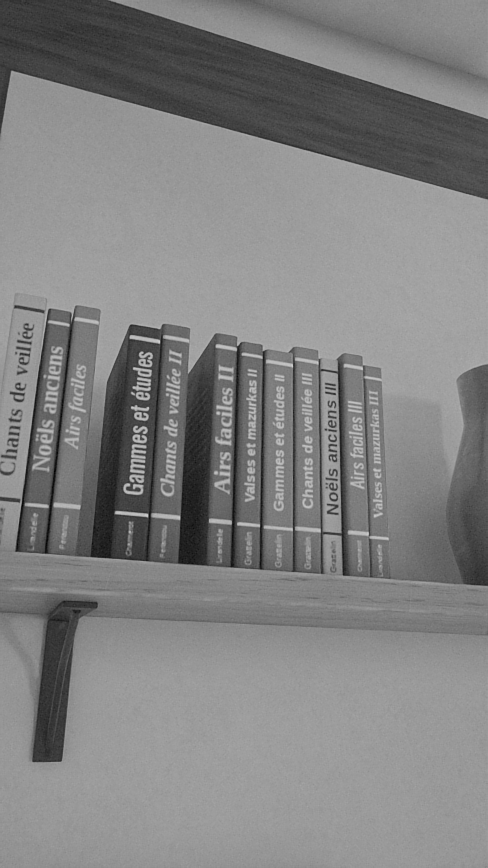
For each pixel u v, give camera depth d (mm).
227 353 511
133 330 485
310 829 578
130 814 538
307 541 486
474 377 641
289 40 843
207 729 575
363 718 621
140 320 666
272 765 583
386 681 639
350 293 759
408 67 899
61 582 398
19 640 549
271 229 749
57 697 512
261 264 732
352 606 453
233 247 726
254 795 572
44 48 721
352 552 491
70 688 550
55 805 523
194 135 753
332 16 860
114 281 669
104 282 666
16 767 522
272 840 566
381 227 802
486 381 632
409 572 680
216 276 709
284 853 566
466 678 666
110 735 550
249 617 536
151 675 573
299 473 500
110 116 725
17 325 458
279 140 788
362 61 874
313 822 580
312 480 502
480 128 907
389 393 736
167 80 761
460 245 835
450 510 617
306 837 575
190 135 751
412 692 644
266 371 514
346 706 619
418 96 889
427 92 897
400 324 769
